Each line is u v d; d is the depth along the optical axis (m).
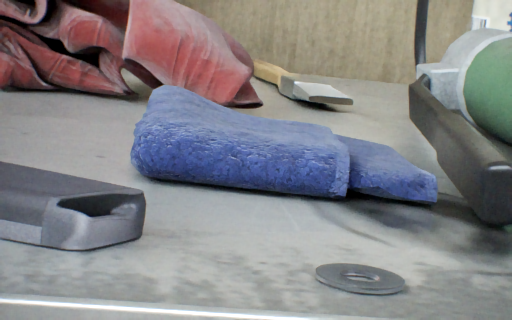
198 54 0.619
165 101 0.488
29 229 0.332
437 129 0.520
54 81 0.646
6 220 0.334
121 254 0.335
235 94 0.612
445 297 0.329
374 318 0.302
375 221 0.413
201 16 0.661
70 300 0.288
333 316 0.300
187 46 0.619
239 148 0.436
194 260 0.337
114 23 0.673
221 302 0.300
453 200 0.473
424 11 0.817
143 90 0.703
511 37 0.659
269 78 0.810
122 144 0.512
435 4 0.934
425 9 0.816
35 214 0.331
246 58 0.675
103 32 0.636
